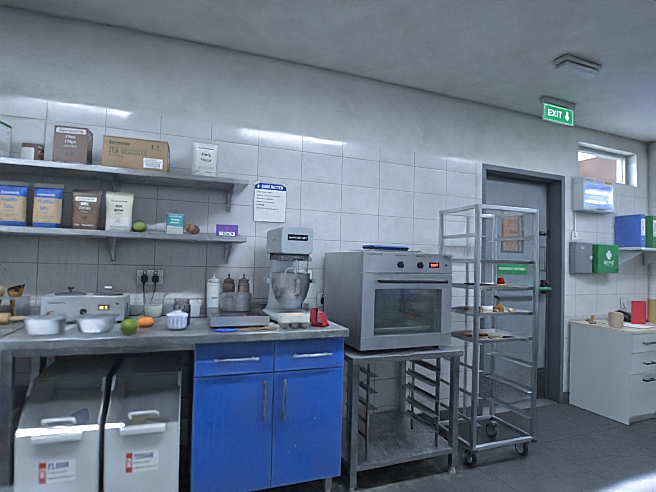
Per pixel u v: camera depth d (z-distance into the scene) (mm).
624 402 3052
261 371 1866
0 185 1916
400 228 2928
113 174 2040
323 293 2683
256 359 1815
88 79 2210
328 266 2591
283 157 2617
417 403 2476
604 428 2948
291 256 2183
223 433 1795
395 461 2133
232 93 2505
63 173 2038
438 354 2225
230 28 2269
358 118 2824
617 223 3779
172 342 1695
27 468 1495
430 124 3049
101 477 1685
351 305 2228
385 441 2344
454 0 1965
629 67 2541
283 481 1891
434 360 3010
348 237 2773
